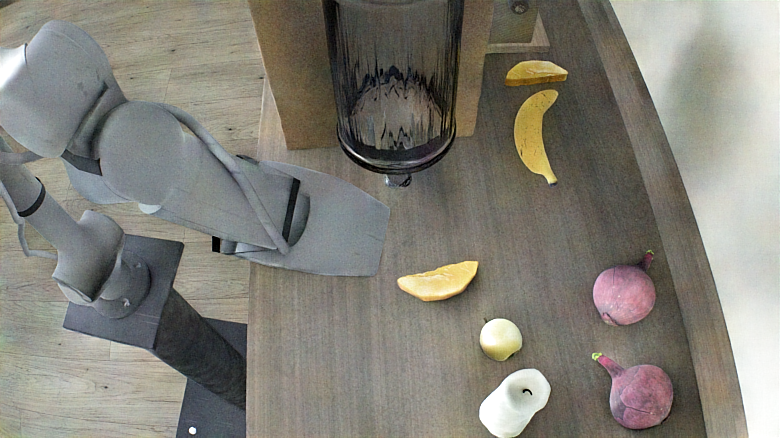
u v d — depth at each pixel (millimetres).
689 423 578
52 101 276
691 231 626
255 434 568
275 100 667
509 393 492
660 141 692
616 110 805
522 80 814
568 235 700
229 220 403
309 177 455
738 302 547
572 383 605
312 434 572
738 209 544
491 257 683
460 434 576
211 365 1025
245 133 1879
